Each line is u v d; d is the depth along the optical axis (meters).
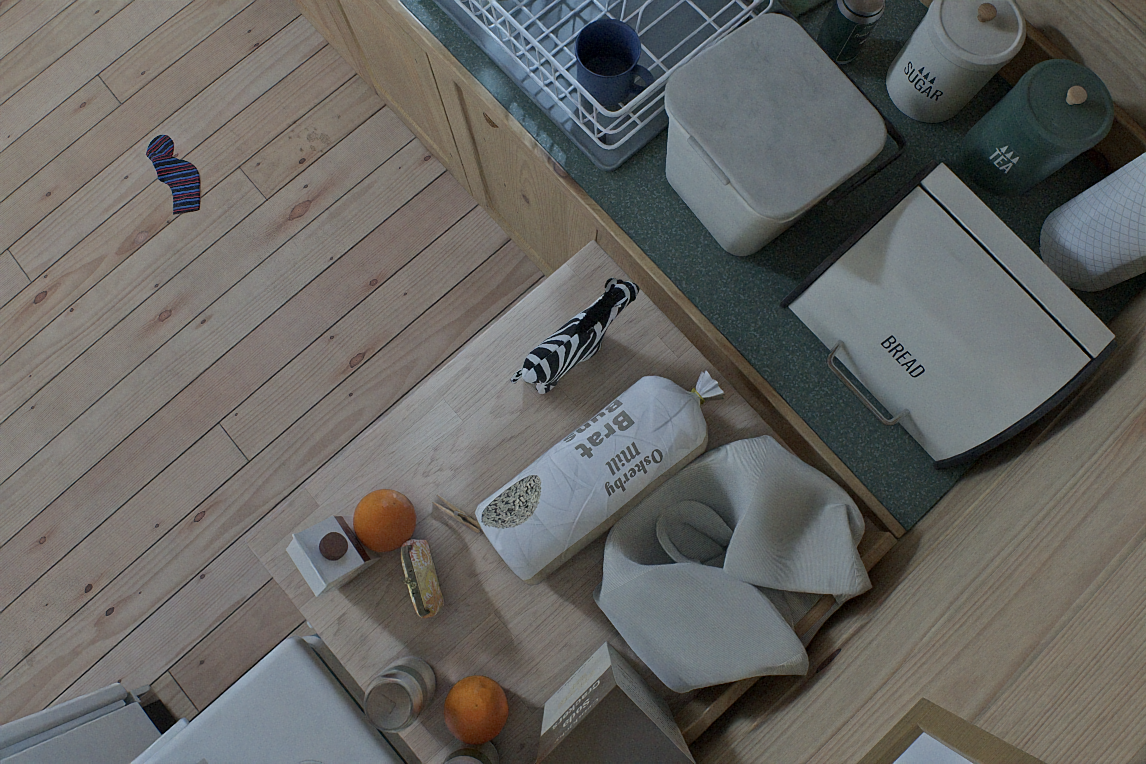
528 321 0.990
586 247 1.008
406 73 1.482
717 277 0.989
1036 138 0.869
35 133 2.025
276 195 1.983
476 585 0.929
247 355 1.905
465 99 1.295
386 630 0.920
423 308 1.924
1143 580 0.499
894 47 1.050
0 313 1.930
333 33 1.793
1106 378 0.837
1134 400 0.735
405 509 0.889
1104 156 0.990
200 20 2.084
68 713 1.445
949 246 0.824
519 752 0.893
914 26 1.056
